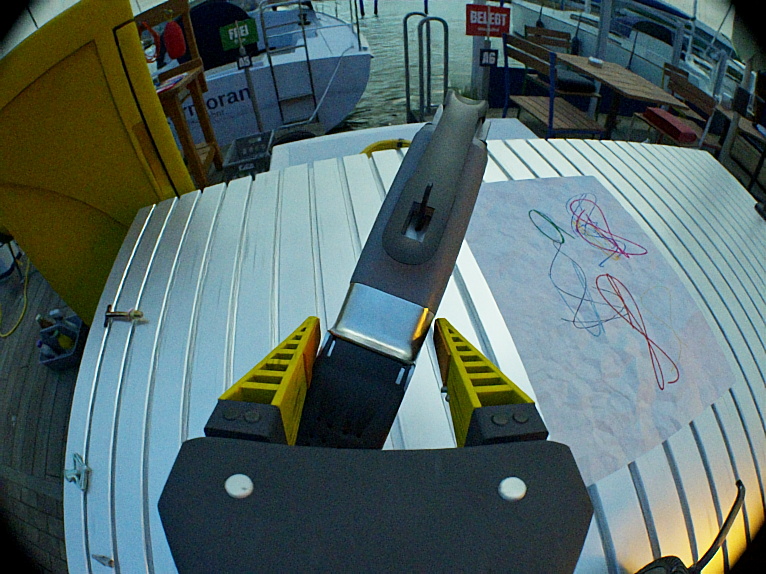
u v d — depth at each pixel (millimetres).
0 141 354
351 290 142
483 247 405
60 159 530
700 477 188
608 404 265
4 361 1197
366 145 1092
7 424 921
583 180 496
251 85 2069
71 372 1183
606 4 1589
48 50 330
